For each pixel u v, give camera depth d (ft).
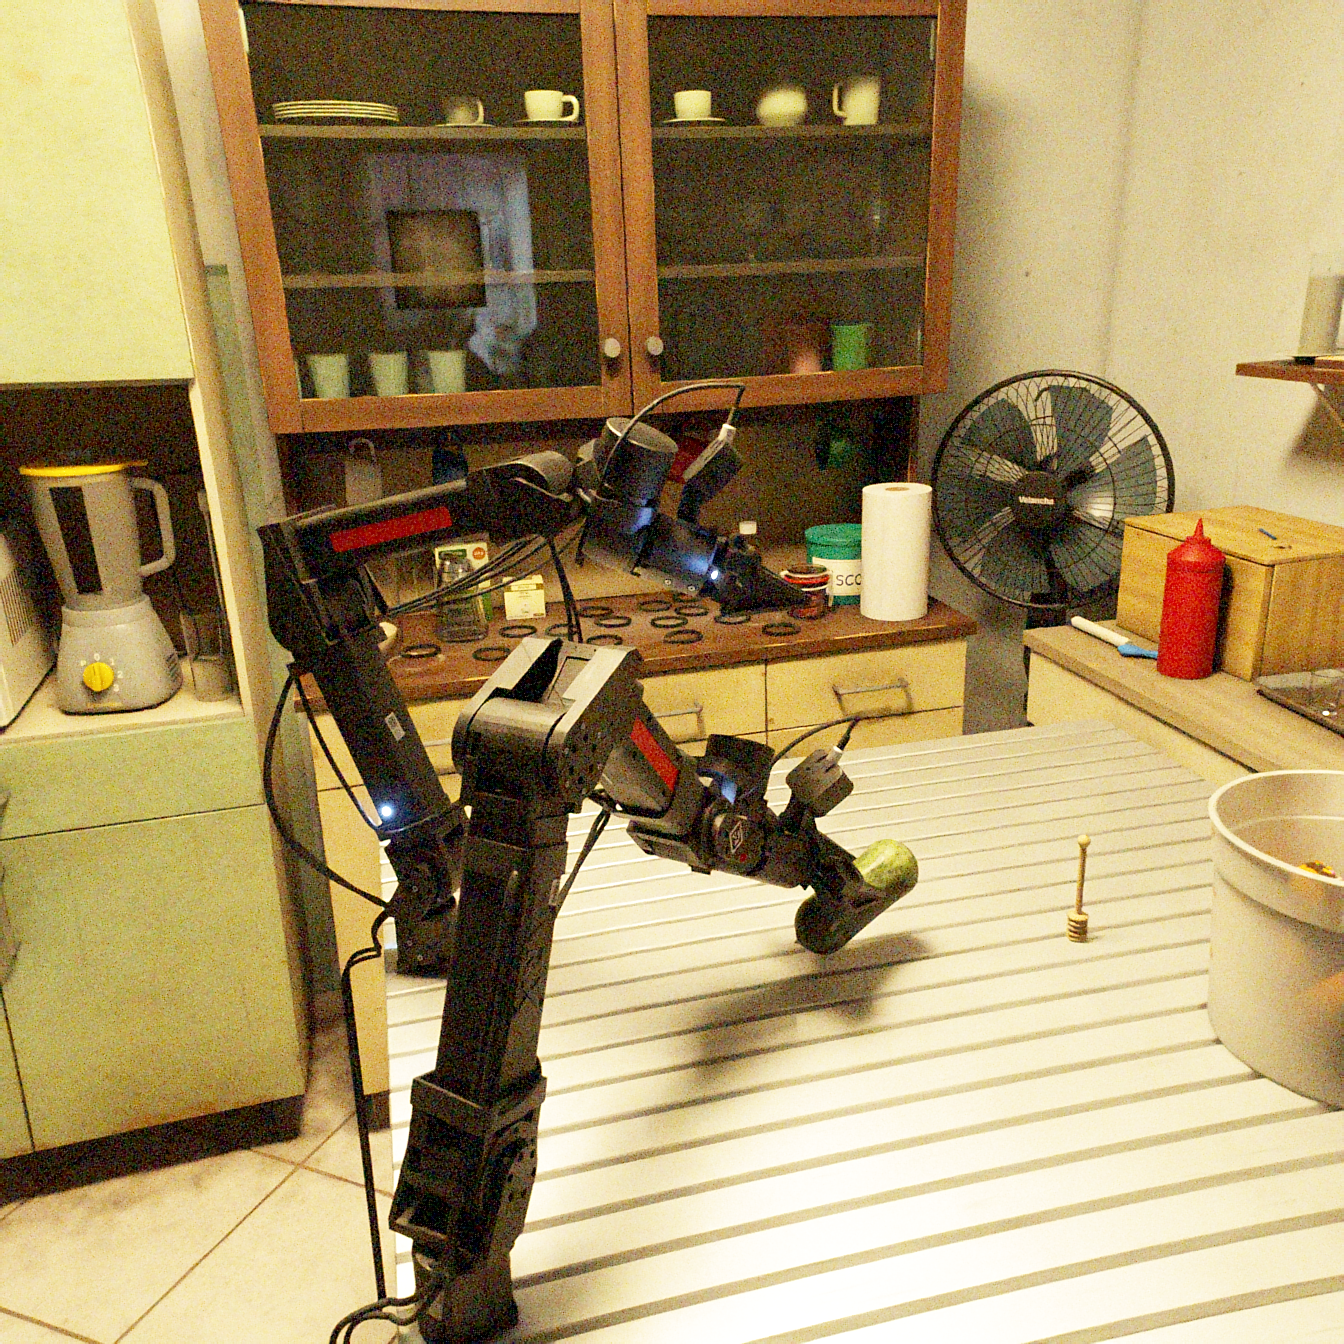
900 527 7.213
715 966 3.952
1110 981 3.800
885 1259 2.803
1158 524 6.773
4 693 6.289
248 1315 6.310
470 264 7.313
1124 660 6.570
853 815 4.932
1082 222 8.291
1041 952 3.958
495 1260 2.549
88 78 5.509
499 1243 2.553
